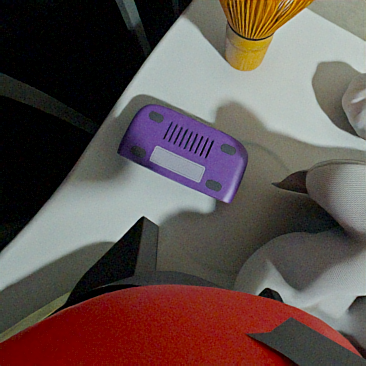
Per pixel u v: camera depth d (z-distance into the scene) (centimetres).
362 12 32.4
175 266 12.6
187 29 17.9
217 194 13.3
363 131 17.5
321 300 11.0
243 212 15.2
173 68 16.6
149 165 12.5
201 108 16.5
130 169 13.5
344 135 19.5
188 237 13.5
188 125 14.1
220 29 18.9
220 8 19.5
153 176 13.9
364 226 9.7
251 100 17.9
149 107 13.6
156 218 13.2
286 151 17.6
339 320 11.7
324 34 22.2
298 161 17.6
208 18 18.8
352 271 9.3
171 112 14.0
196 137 14.5
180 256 12.9
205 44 18.1
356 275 9.2
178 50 17.2
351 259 9.4
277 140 17.6
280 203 16.2
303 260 10.6
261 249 12.0
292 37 20.9
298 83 19.7
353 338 12.5
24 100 14.7
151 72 15.9
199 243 13.6
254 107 17.8
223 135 14.6
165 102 15.7
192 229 13.7
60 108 18.0
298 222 16.1
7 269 10.2
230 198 13.6
